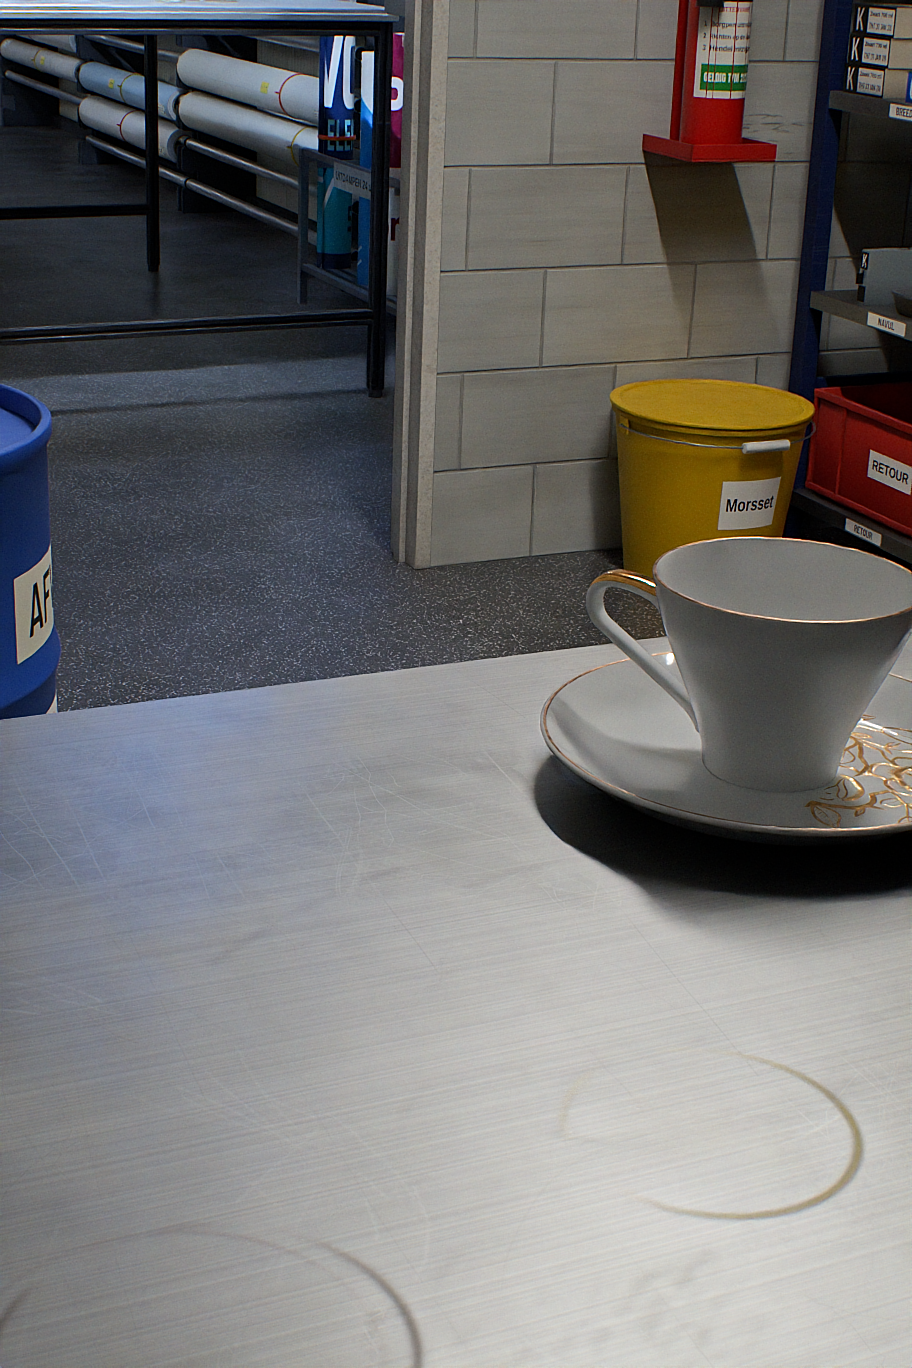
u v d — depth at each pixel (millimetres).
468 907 504
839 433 3687
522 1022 452
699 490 3464
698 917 503
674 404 3547
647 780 570
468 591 3550
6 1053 432
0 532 1507
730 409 3528
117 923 489
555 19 3397
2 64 10270
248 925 490
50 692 1637
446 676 654
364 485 4171
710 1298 363
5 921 487
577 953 483
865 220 3795
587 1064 437
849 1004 465
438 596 3519
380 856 529
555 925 496
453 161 3410
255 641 3272
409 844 536
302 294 6020
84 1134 405
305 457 4363
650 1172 400
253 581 3559
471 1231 380
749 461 3443
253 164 6952
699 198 3631
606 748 590
